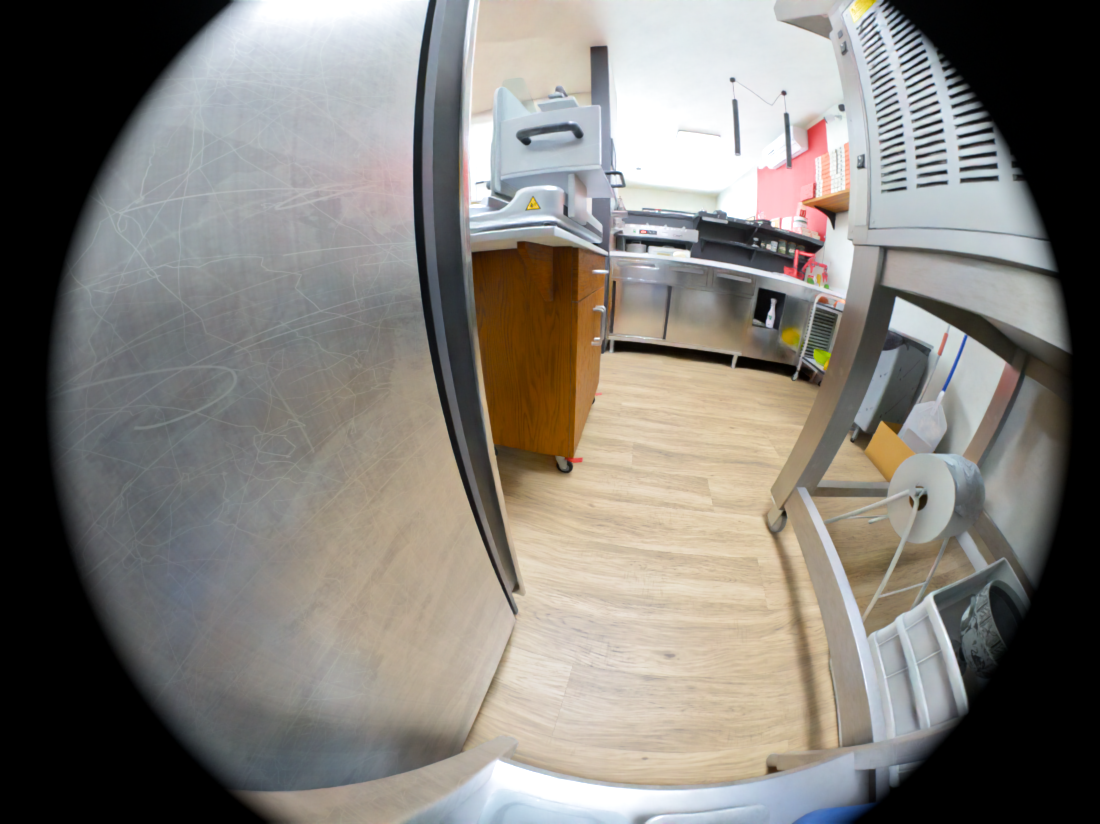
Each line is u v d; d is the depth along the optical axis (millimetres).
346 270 104
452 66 113
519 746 270
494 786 114
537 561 726
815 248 1768
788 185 1994
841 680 172
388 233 123
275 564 70
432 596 198
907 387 768
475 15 83
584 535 811
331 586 100
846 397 464
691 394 1695
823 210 1398
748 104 1355
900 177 161
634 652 472
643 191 5362
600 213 1829
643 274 1994
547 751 263
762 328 1891
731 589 583
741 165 2865
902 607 275
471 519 270
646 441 1257
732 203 3932
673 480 1017
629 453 1181
